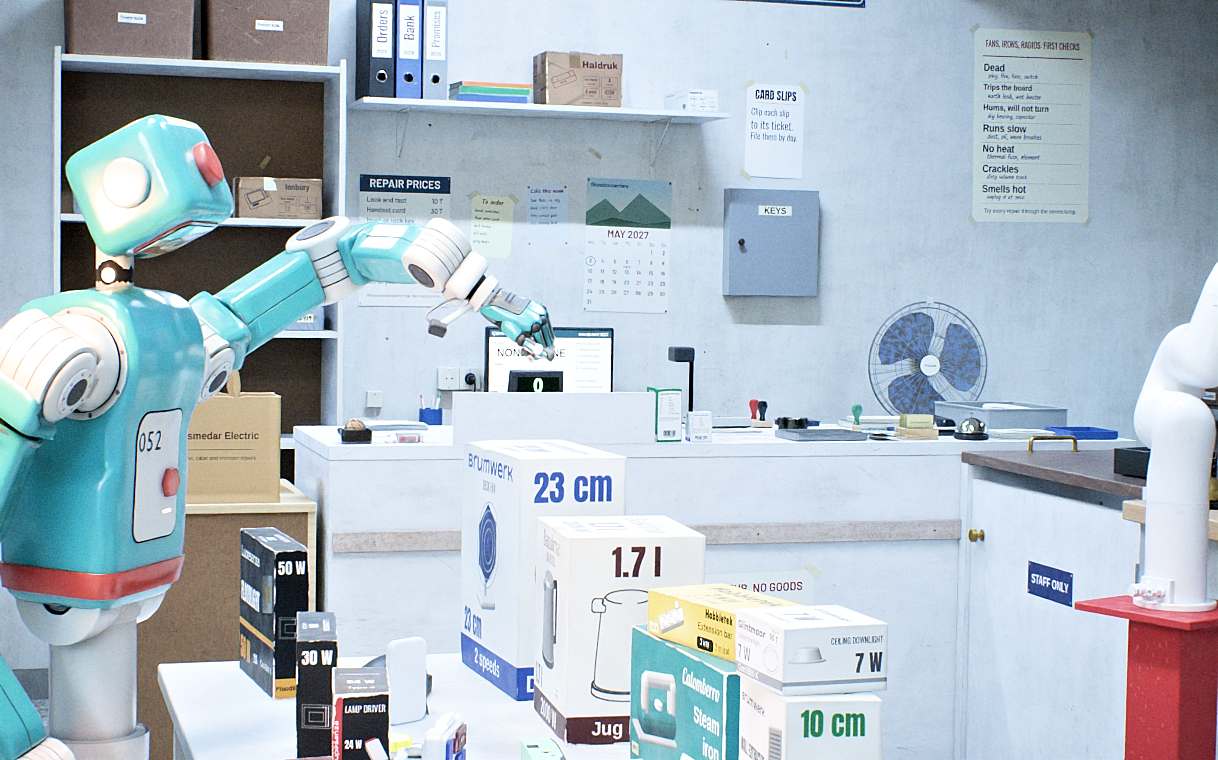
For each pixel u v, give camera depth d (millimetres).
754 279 6858
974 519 4803
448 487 4497
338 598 4440
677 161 6834
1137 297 7361
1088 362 7317
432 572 4497
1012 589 4622
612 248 6783
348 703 1993
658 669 2236
